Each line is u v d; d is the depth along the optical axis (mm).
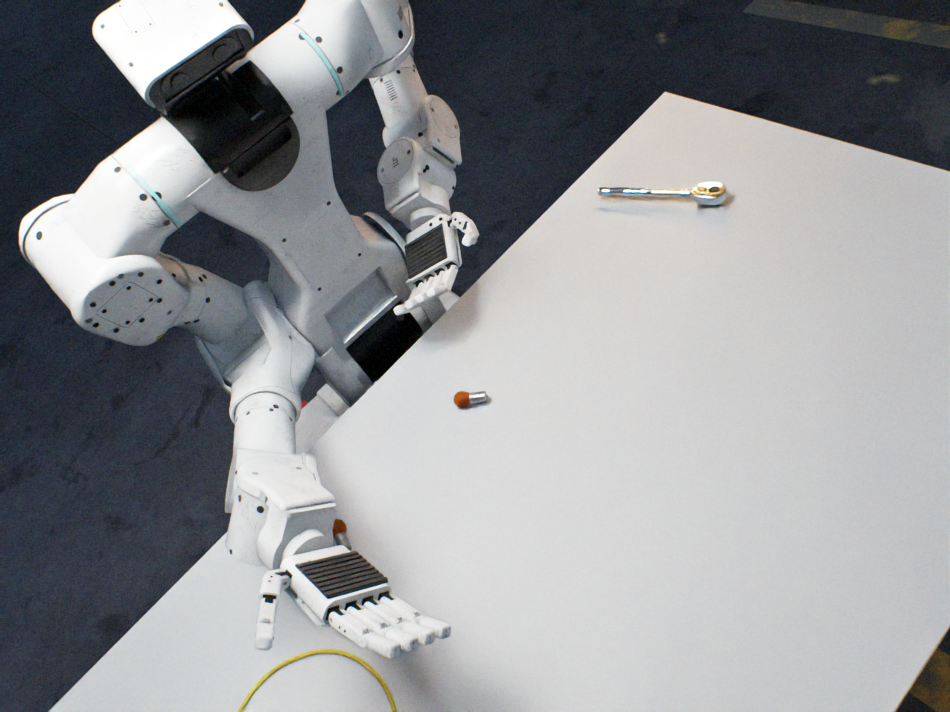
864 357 847
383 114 1137
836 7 2442
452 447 955
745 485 805
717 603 745
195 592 951
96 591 2010
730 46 2498
